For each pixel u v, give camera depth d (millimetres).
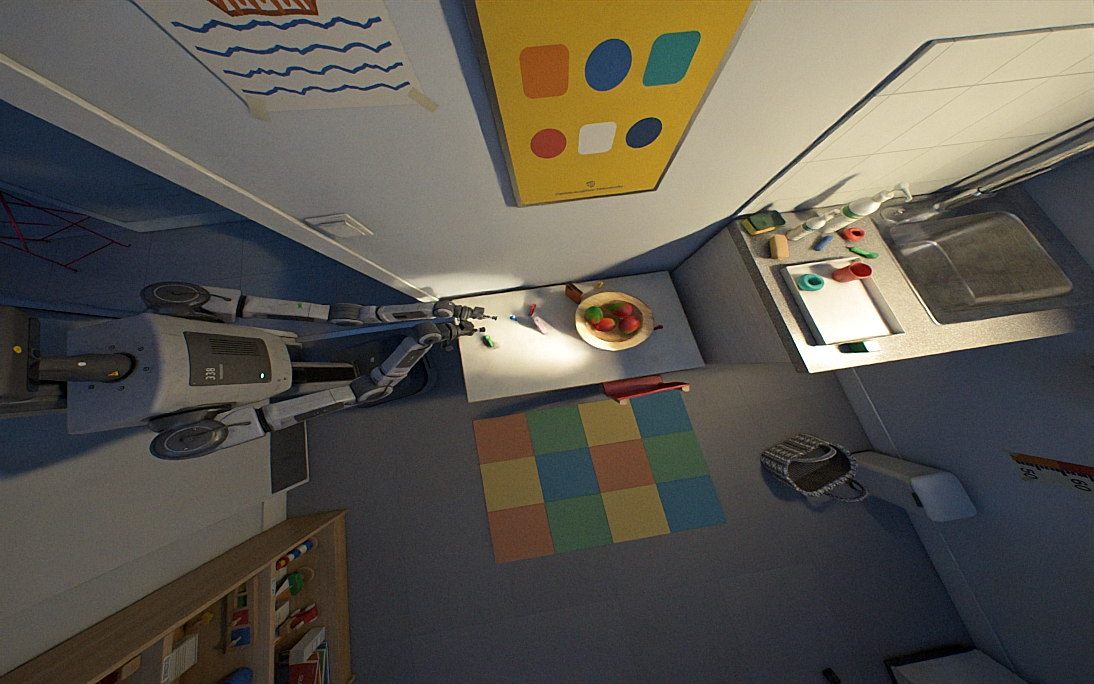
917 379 1231
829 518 1390
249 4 250
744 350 914
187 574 1006
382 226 613
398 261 789
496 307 1133
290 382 784
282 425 675
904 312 739
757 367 1593
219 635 961
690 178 604
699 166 569
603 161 500
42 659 709
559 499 1404
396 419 1508
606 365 1071
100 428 521
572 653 1244
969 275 930
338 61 301
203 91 312
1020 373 951
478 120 396
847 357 706
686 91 388
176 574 994
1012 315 738
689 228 856
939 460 1226
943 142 596
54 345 809
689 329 1111
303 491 1413
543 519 1380
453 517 1385
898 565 1338
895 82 426
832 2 316
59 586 713
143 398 524
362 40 287
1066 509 928
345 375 1240
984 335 723
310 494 1410
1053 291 785
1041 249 793
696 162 555
